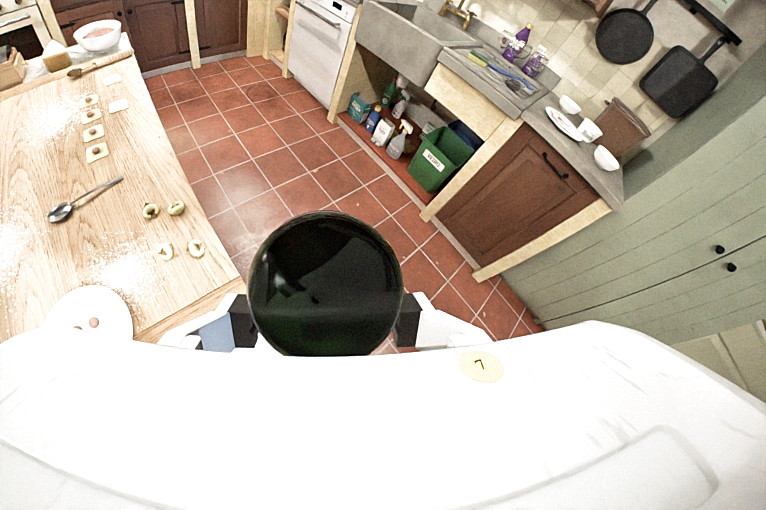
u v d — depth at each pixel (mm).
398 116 1954
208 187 1378
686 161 541
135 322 256
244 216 1332
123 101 441
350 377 53
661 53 668
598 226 885
